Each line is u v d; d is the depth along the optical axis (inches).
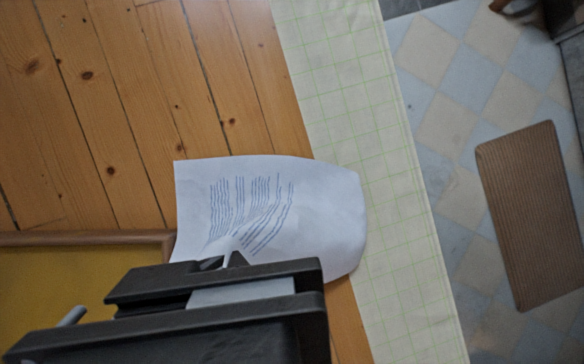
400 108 11.19
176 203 10.24
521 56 47.68
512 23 47.05
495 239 49.50
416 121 46.09
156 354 2.49
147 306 3.45
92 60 9.56
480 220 48.86
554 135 49.21
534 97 48.53
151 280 3.43
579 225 51.52
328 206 10.42
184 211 10.10
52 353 2.64
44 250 8.98
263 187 10.56
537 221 49.95
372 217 11.36
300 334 2.77
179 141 10.10
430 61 45.68
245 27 10.12
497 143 47.95
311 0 10.45
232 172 10.38
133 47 9.69
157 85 9.88
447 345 12.21
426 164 46.84
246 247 6.12
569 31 45.53
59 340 2.65
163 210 10.20
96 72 9.60
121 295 3.21
